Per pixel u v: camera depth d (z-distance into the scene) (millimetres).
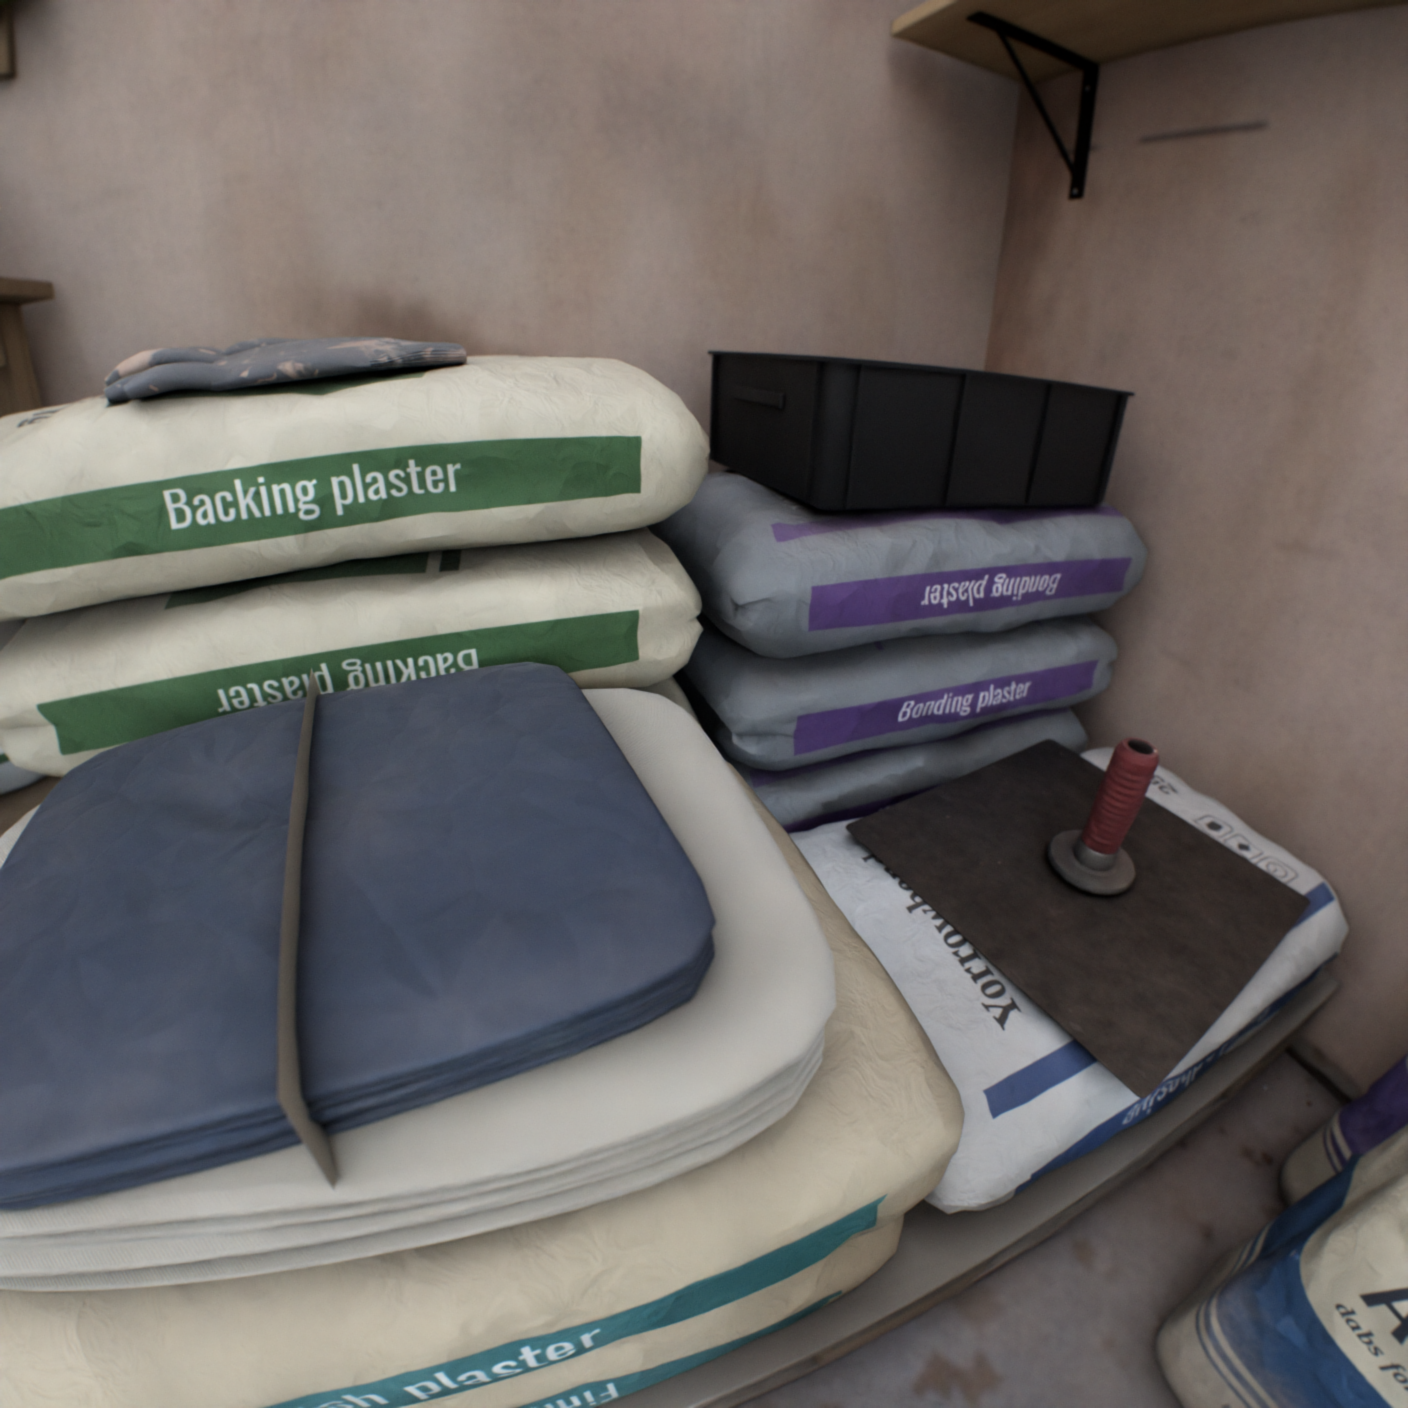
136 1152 142
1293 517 592
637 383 458
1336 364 512
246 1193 154
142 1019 168
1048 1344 429
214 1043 166
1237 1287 340
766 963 245
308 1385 174
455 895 231
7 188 422
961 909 519
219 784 280
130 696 375
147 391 318
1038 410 591
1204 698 733
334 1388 178
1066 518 672
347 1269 193
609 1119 189
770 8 613
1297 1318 283
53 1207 135
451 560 481
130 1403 146
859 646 666
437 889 232
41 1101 139
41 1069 146
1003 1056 411
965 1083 401
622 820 273
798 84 672
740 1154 247
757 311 806
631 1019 211
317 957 199
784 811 692
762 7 610
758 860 291
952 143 771
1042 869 560
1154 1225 507
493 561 482
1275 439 592
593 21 565
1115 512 714
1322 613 582
